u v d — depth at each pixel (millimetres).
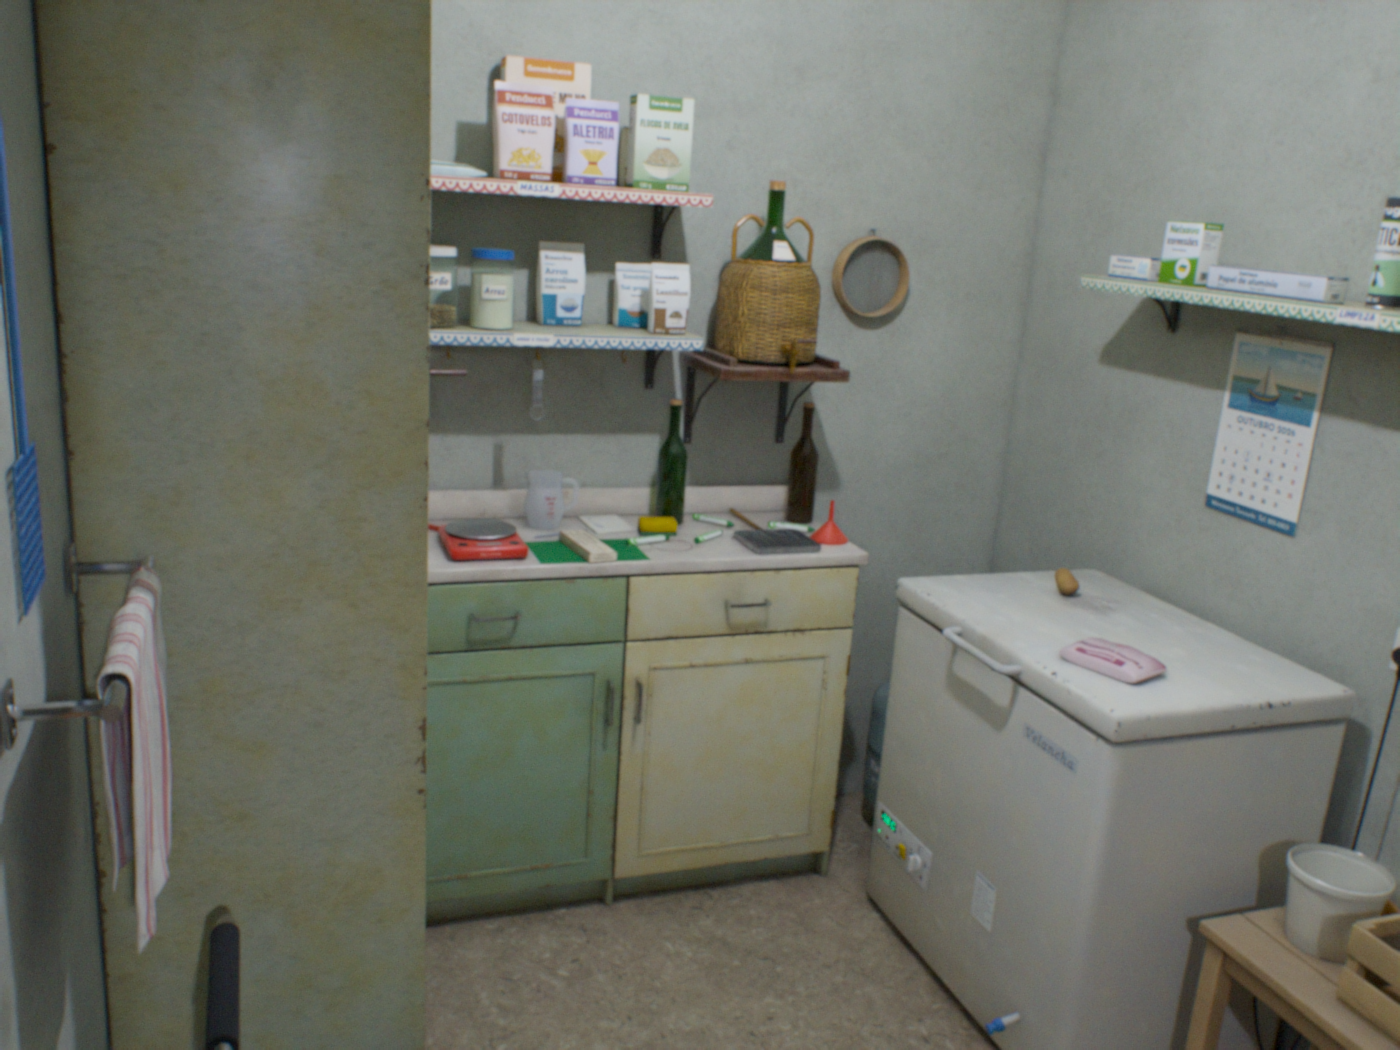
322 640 1257
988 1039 2565
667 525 2923
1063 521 3228
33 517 935
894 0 2994
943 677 2655
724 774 2938
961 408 3377
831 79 2995
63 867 1055
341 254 1162
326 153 1133
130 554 1171
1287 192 2501
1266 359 2560
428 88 1148
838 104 3018
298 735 1276
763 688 2909
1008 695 2425
